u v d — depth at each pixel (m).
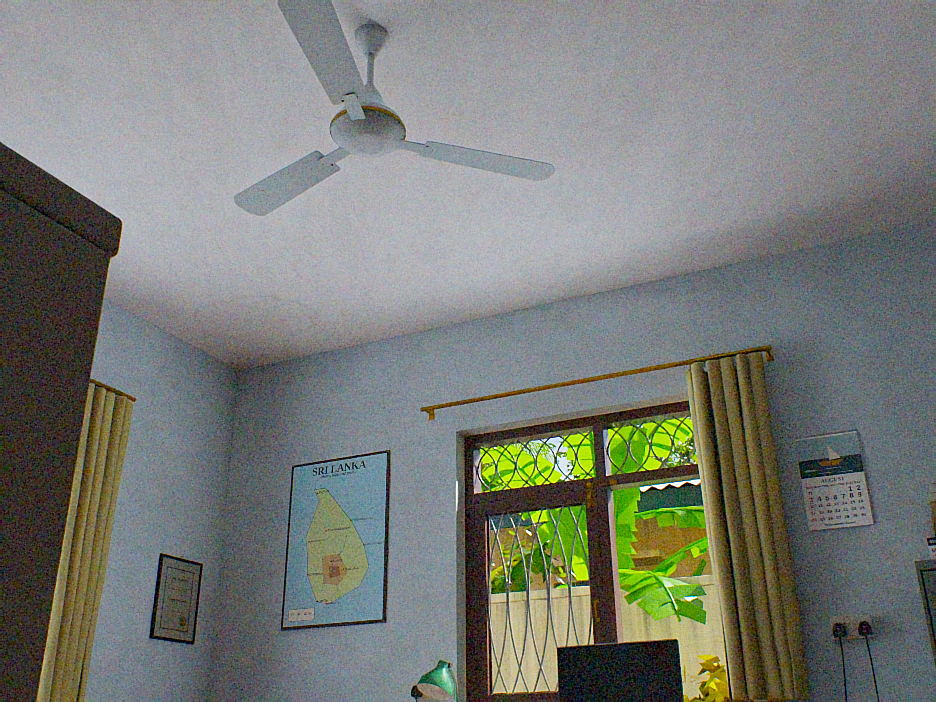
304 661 4.528
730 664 3.547
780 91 3.199
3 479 0.304
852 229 4.040
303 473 4.925
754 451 3.804
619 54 3.023
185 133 3.378
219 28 2.898
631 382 4.313
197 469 4.937
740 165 3.596
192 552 4.789
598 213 3.900
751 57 3.043
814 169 3.625
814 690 3.530
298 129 3.363
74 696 3.837
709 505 3.810
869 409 3.813
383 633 4.398
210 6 2.813
